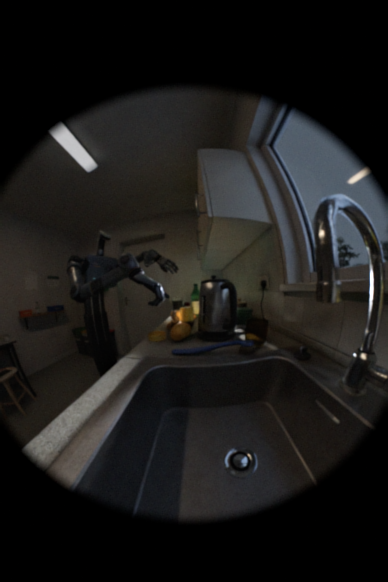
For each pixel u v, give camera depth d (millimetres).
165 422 227
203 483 69
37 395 489
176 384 282
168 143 460
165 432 193
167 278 1743
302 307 298
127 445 94
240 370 268
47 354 1086
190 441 168
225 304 424
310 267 316
